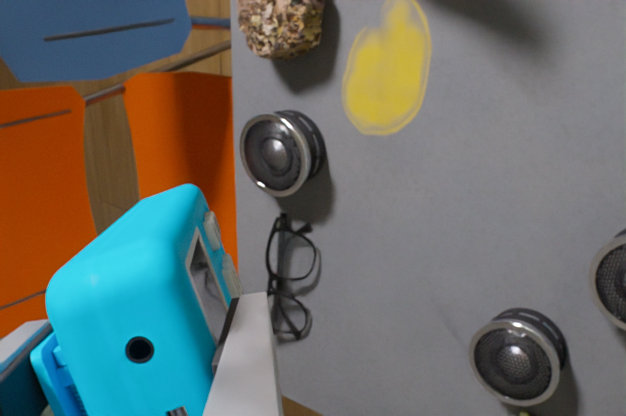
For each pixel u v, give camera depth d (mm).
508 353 522
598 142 474
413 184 576
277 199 672
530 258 535
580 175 489
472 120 525
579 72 465
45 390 122
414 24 526
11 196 1077
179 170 1191
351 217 626
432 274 595
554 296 533
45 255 1145
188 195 189
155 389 109
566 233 510
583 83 466
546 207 513
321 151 611
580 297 520
